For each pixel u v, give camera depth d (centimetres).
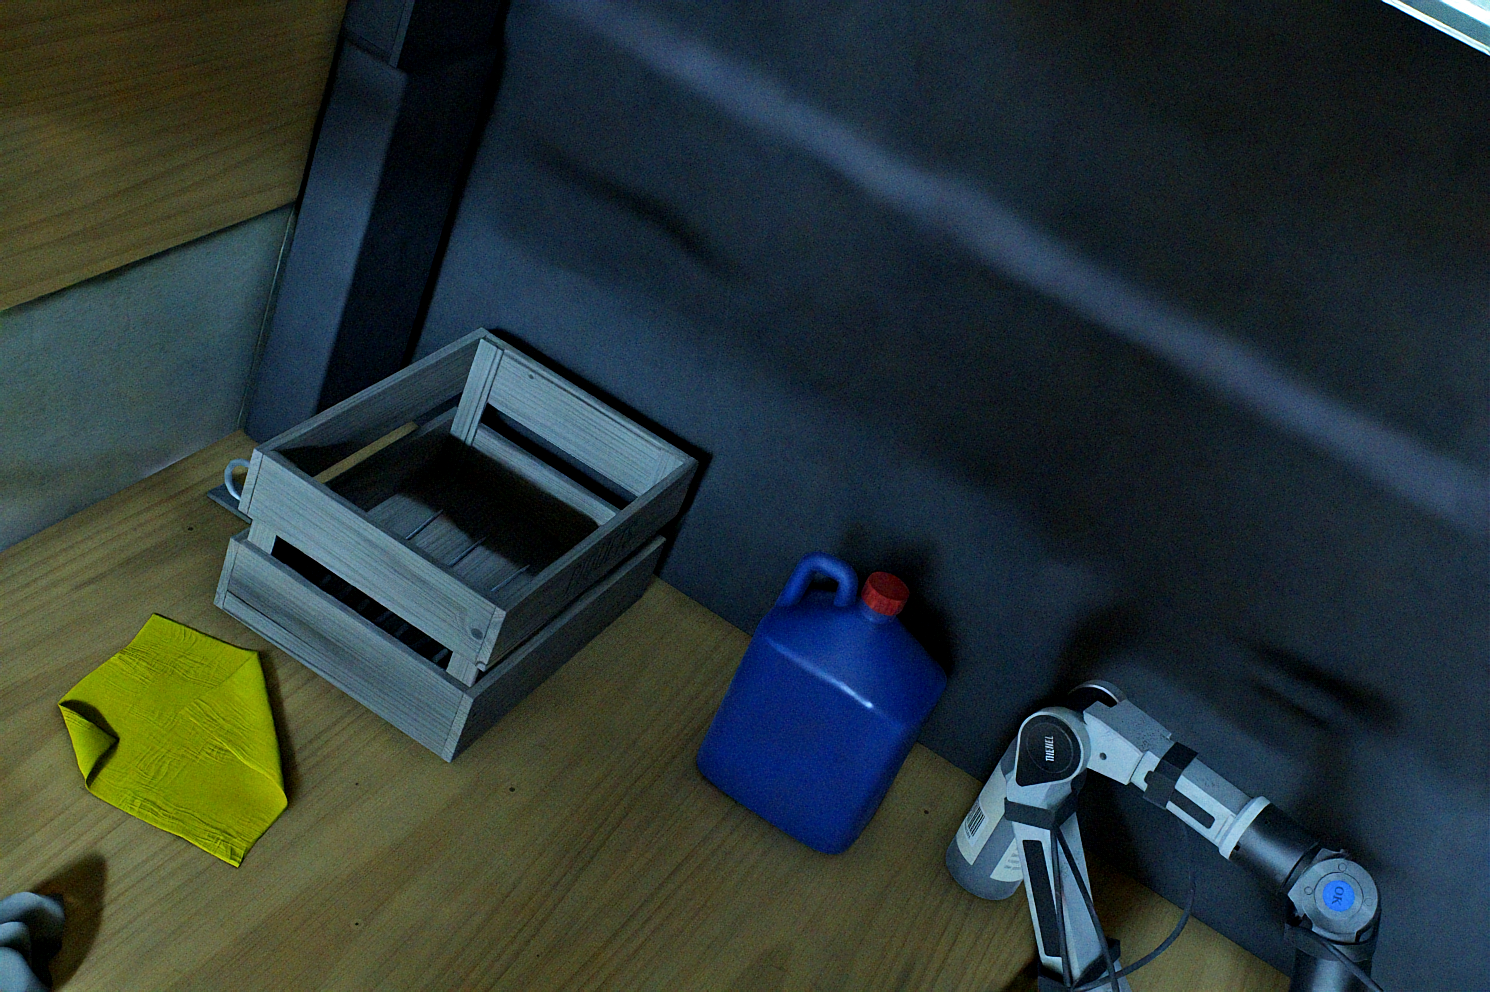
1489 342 168.2
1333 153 167.8
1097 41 173.1
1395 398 173.8
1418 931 193.8
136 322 182.8
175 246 181.6
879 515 202.8
